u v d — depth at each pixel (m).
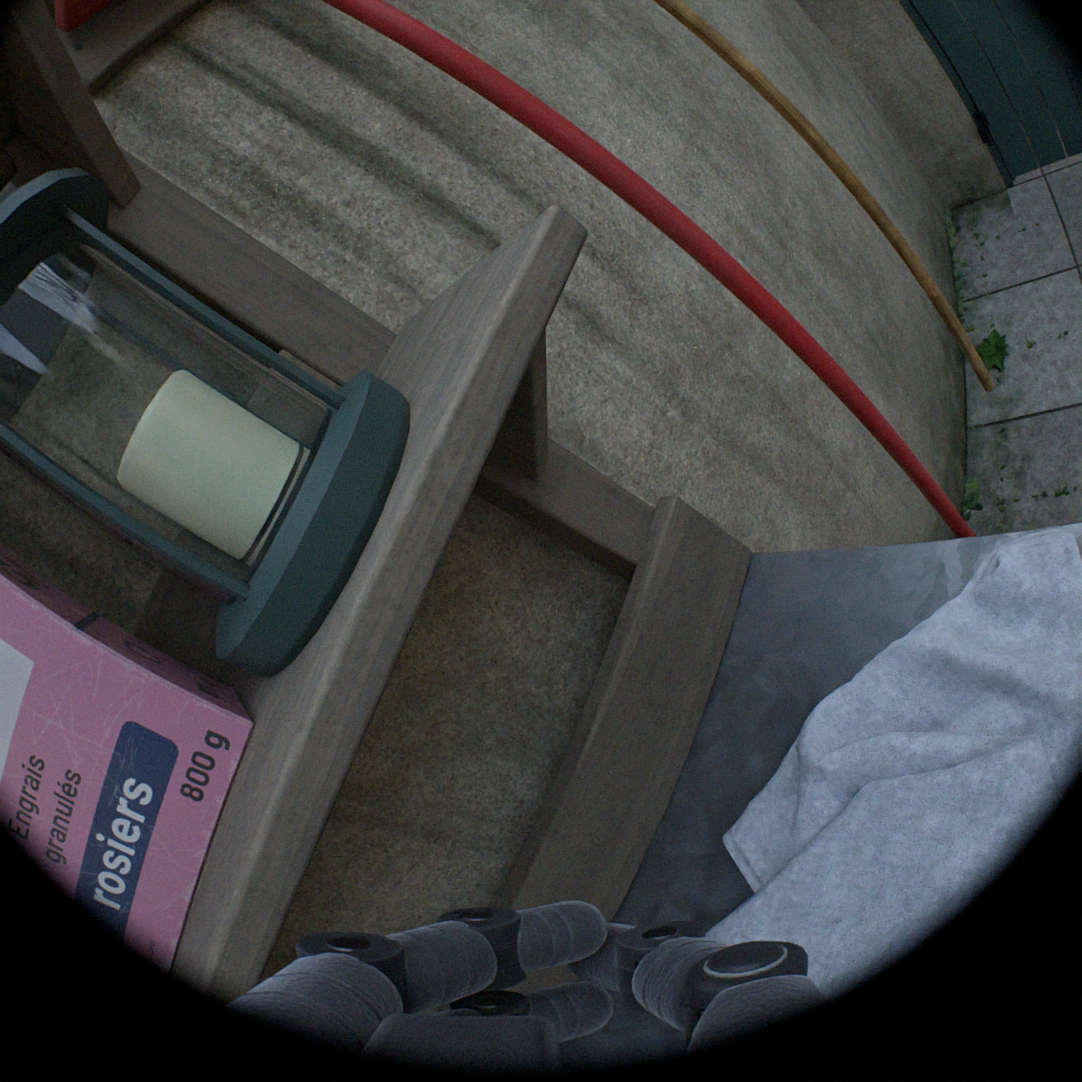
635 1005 0.090
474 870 0.345
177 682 0.158
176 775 0.141
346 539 0.160
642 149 0.580
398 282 0.403
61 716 0.124
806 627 0.355
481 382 0.177
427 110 0.442
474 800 0.359
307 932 0.267
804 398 0.660
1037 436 0.908
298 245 0.367
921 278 0.702
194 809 0.140
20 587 0.131
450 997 0.080
